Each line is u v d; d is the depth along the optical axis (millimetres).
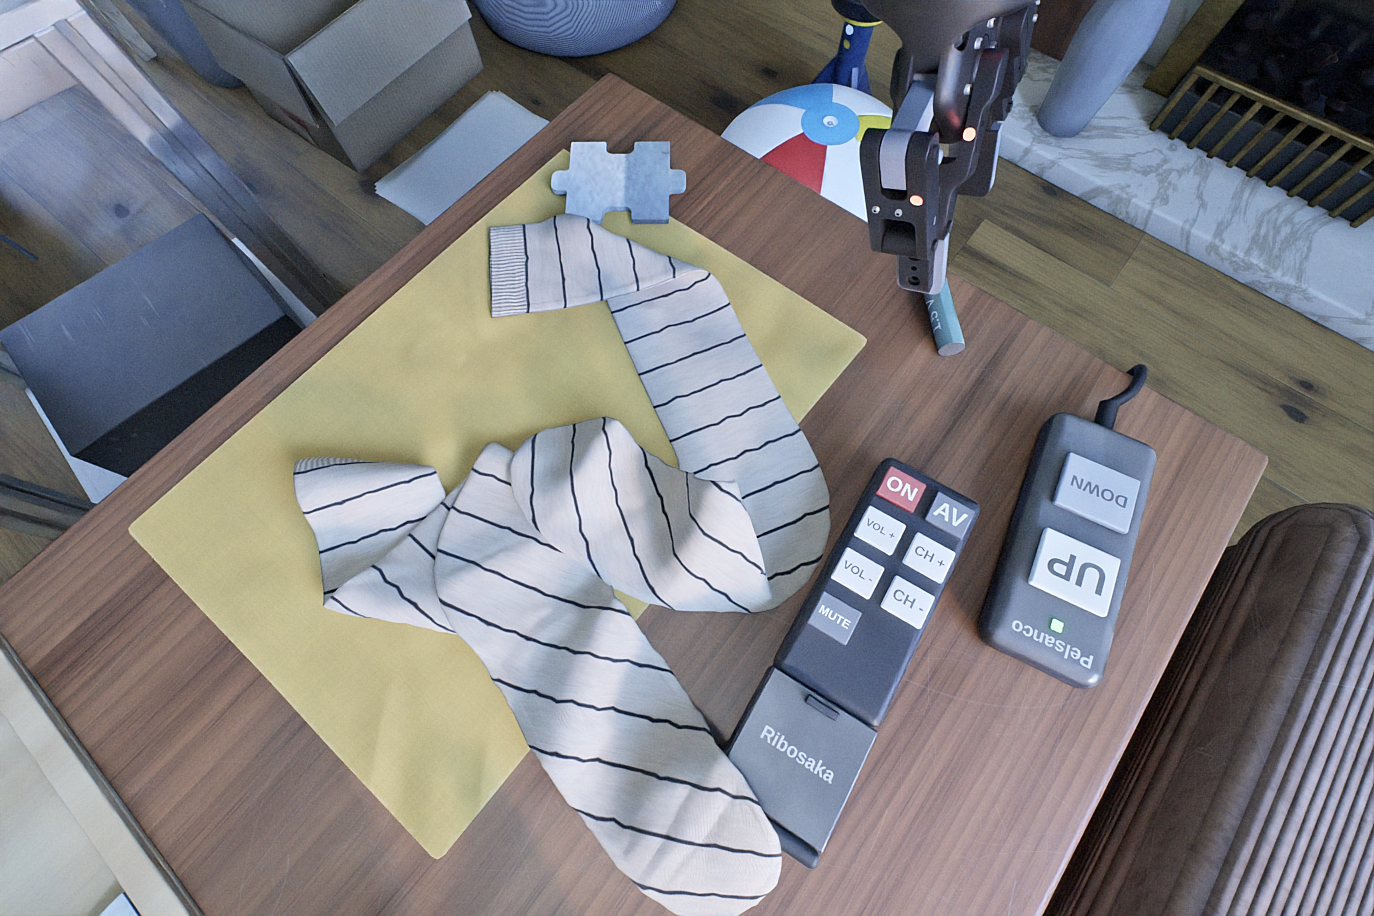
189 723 291
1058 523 301
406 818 275
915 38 205
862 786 279
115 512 329
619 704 290
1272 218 1105
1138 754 336
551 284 375
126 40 1306
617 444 322
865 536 295
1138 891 284
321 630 305
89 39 460
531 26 1253
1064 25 1201
